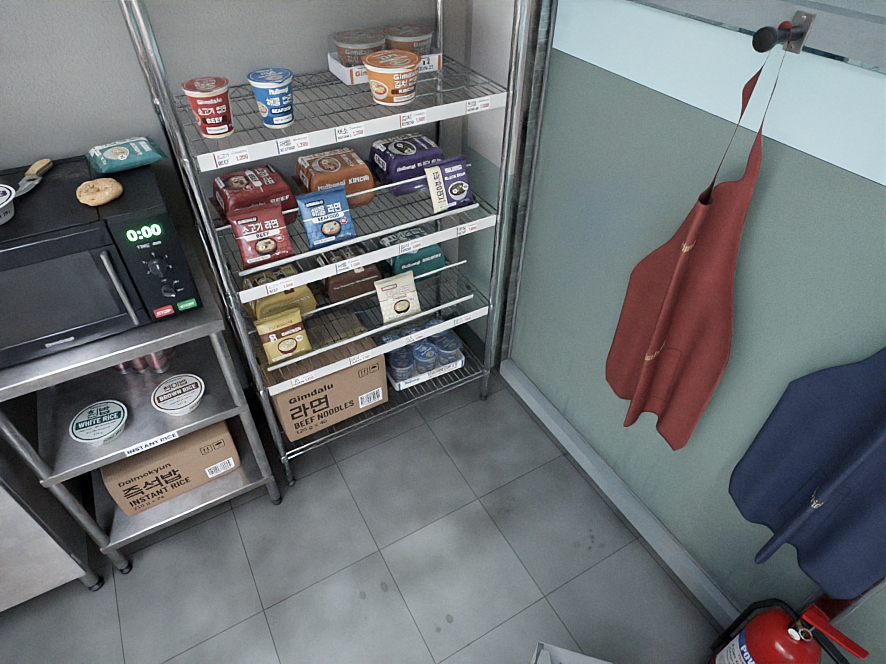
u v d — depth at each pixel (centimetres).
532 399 229.1
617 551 187.4
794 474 126.5
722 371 131.4
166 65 145.9
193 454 174.5
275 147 127.0
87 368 129.0
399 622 170.4
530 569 182.7
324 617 171.4
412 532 192.1
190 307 138.1
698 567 175.6
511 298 220.1
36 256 113.8
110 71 140.7
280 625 169.6
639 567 183.4
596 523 194.9
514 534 191.7
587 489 204.9
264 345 174.4
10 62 130.1
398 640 166.6
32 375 124.7
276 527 193.3
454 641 166.5
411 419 228.8
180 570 182.0
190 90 118.5
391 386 242.3
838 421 112.6
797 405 121.6
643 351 158.3
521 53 160.8
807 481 124.9
